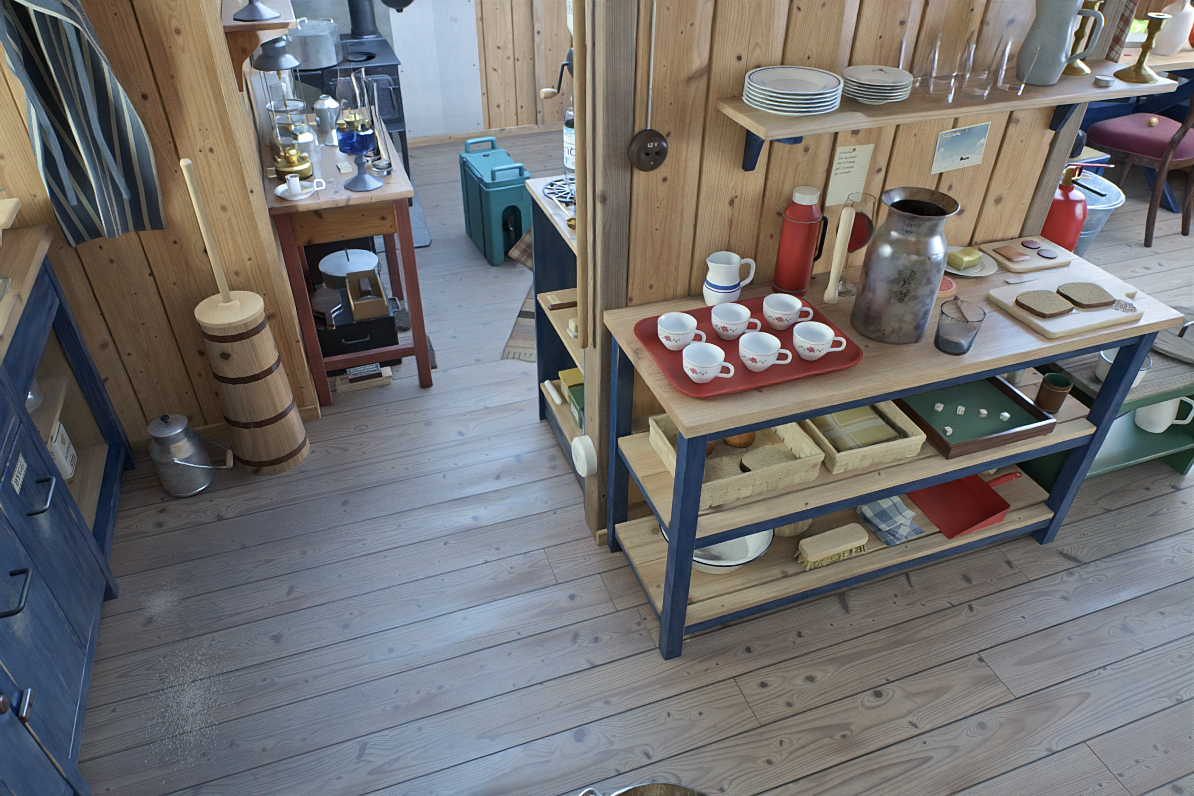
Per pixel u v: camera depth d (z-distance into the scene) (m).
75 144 2.095
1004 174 2.056
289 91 2.715
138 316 2.412
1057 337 1.791
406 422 2.798
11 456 1.716
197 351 2.537
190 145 2.192
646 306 1.897
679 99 1.643
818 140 1.811
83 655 1.876
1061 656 2.049
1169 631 2.111
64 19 1.853
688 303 1.910
